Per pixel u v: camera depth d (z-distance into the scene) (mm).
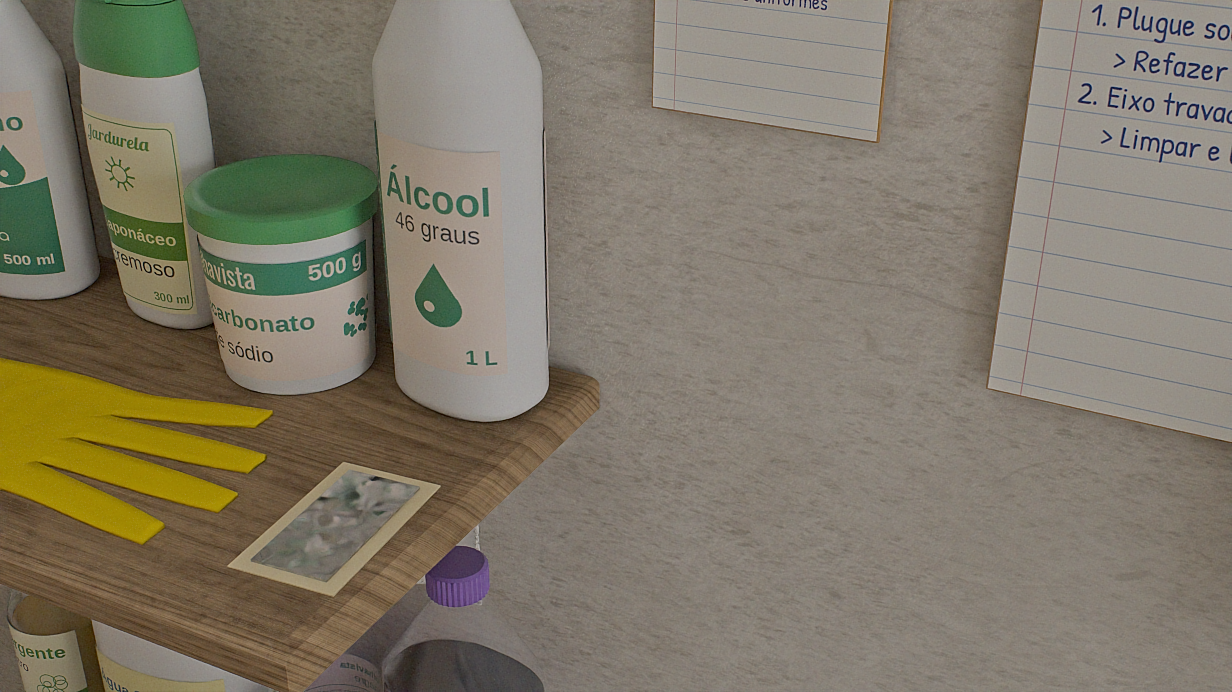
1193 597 623
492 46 599
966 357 624
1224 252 548
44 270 782
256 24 728
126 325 767
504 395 667
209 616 546
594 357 718
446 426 674
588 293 703
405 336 673
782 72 600
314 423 676
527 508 783
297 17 714
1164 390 581
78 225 787
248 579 567
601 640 800
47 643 920
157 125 700
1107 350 586
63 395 694
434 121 608
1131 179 553
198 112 710
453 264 635
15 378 709
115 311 783
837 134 600
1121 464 612
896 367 642
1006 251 588
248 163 714
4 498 618
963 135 583
